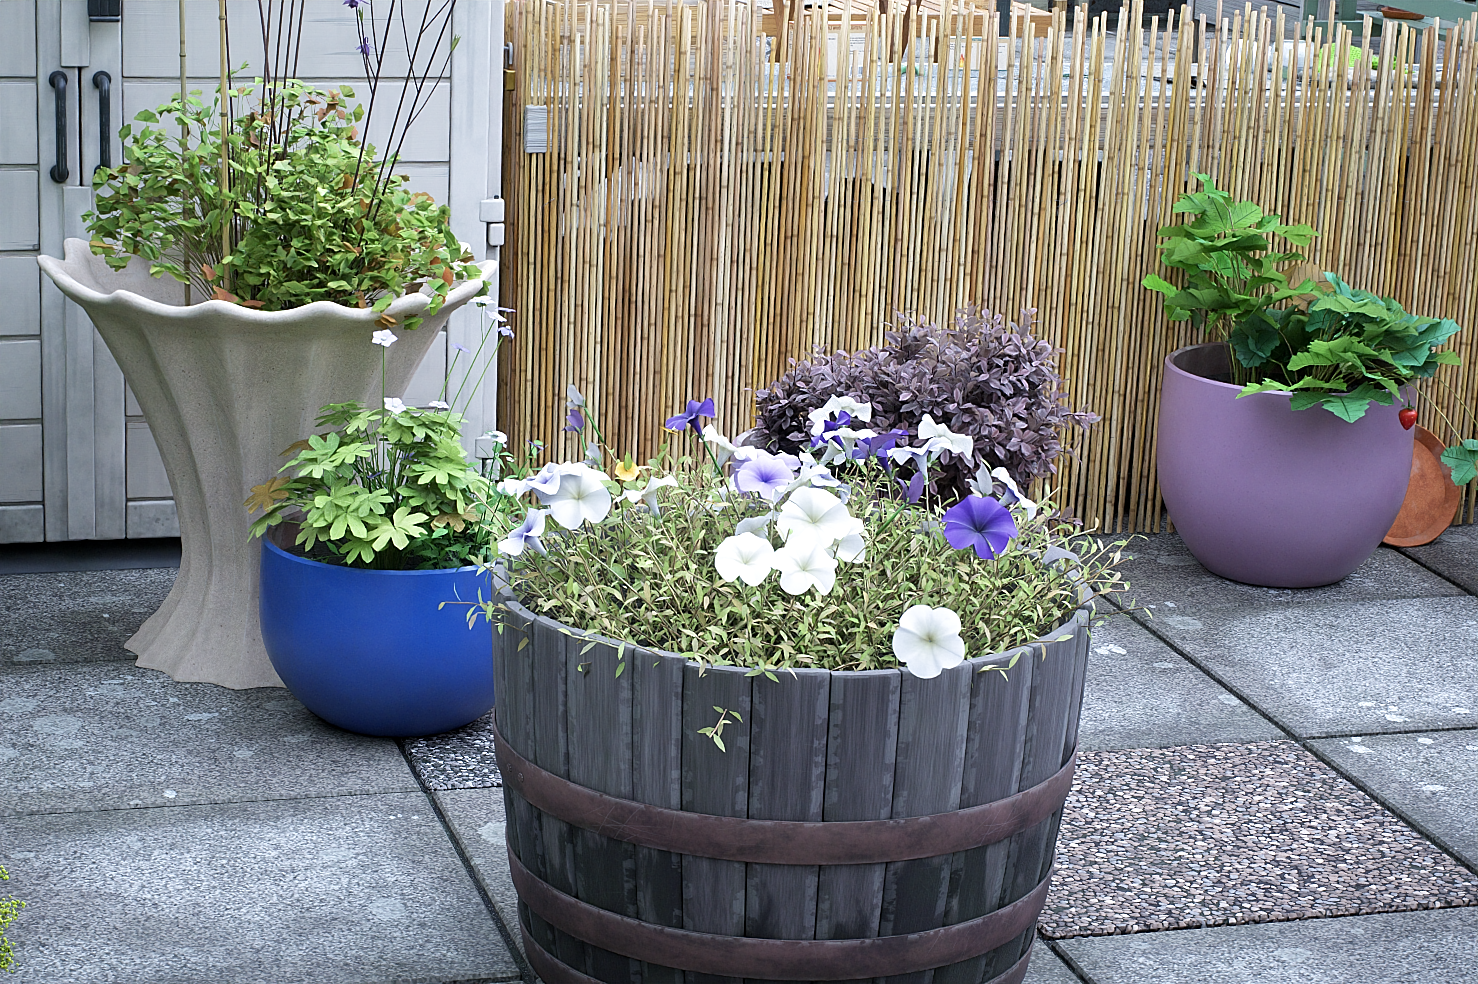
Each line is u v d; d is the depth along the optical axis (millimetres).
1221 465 5085
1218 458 5086
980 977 3478
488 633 4251
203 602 4578
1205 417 5094
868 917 3351
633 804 3335
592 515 3430
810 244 5434
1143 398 5403
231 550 4548
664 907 3363
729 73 5101
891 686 3269
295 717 4392
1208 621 4994
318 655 4231
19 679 4505
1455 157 5408
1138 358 5381
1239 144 5317
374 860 3890
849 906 3340
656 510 3399
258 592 4550
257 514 4512
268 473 4489
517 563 3533
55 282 4378
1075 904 3843
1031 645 3368
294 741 4297
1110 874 3941
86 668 4564
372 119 4985
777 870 3318
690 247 5166
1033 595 3501
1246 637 4919
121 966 3556
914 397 4233
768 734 3269
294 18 4913
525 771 3449
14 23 4802
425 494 4211
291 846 3925
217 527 4533
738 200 5160
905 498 3363
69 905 3719
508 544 3396
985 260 5276
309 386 4390
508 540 3404
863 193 5200
